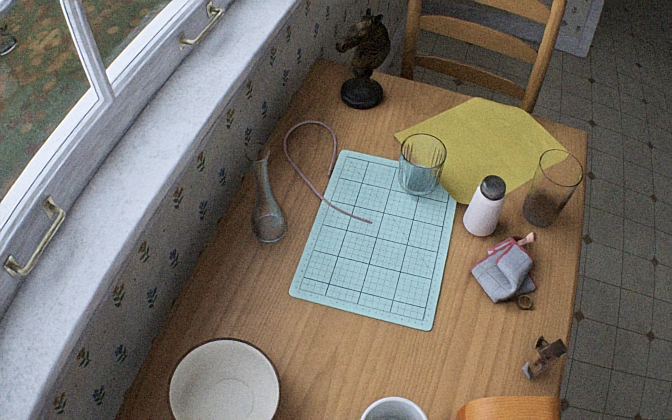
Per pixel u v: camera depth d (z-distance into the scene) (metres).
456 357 0.728
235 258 0.828
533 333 0.744
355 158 0.940
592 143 1.957
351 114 1.008
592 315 1.531
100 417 0.734
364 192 0.897
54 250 0.619
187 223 0.872
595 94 2.132
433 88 1.051
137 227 0.643
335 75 1.075
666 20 2.641
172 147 0.714
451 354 0.731
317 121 0.991
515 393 0.692
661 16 2.658
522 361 0.719
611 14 2.557
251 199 0.894
